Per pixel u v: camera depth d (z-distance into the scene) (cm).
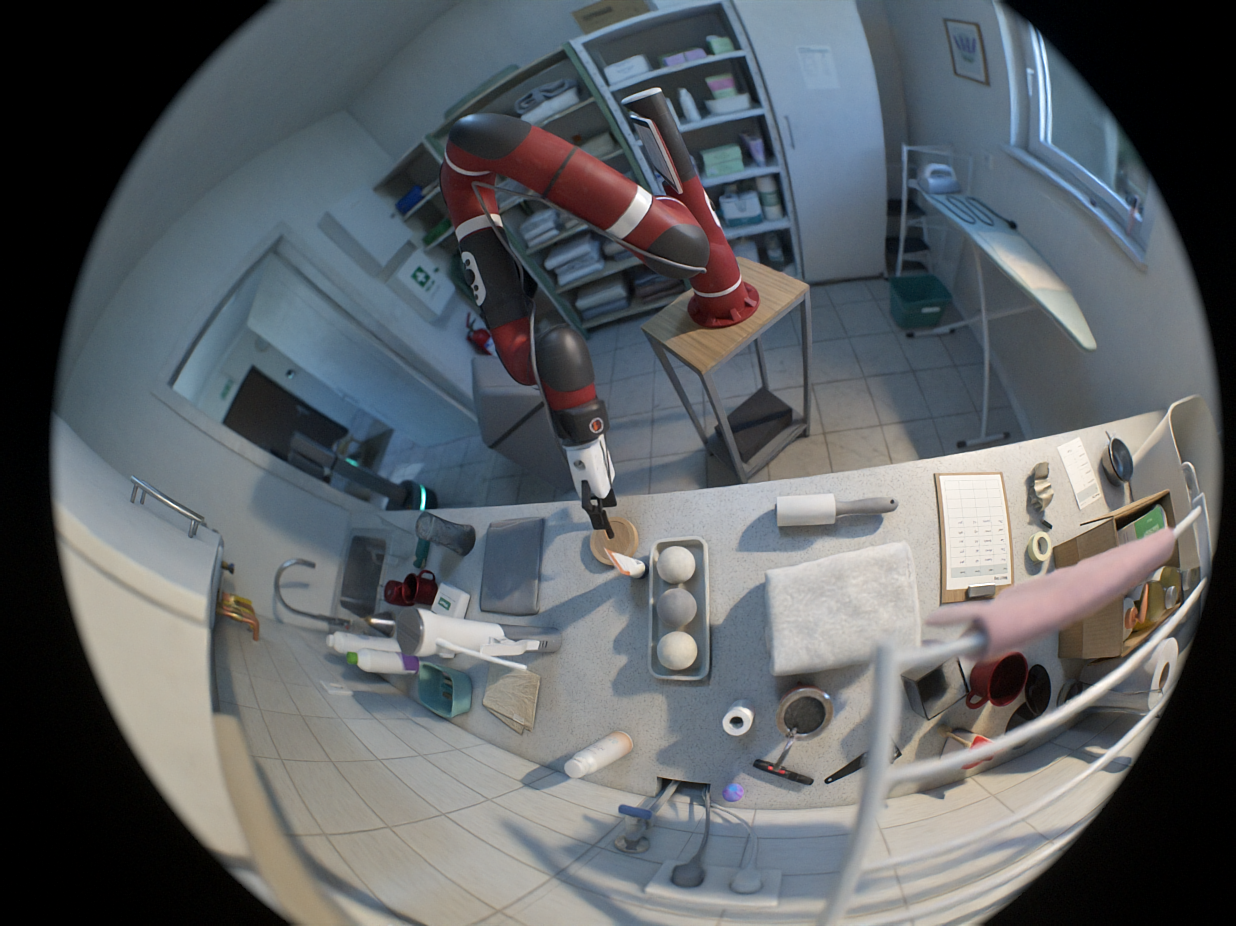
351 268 129.1
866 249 152.8
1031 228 52.3
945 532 42.5
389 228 136.8
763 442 140.3
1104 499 22.7
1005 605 11.6
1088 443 28.5
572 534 73.9
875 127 84.9
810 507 51.6
